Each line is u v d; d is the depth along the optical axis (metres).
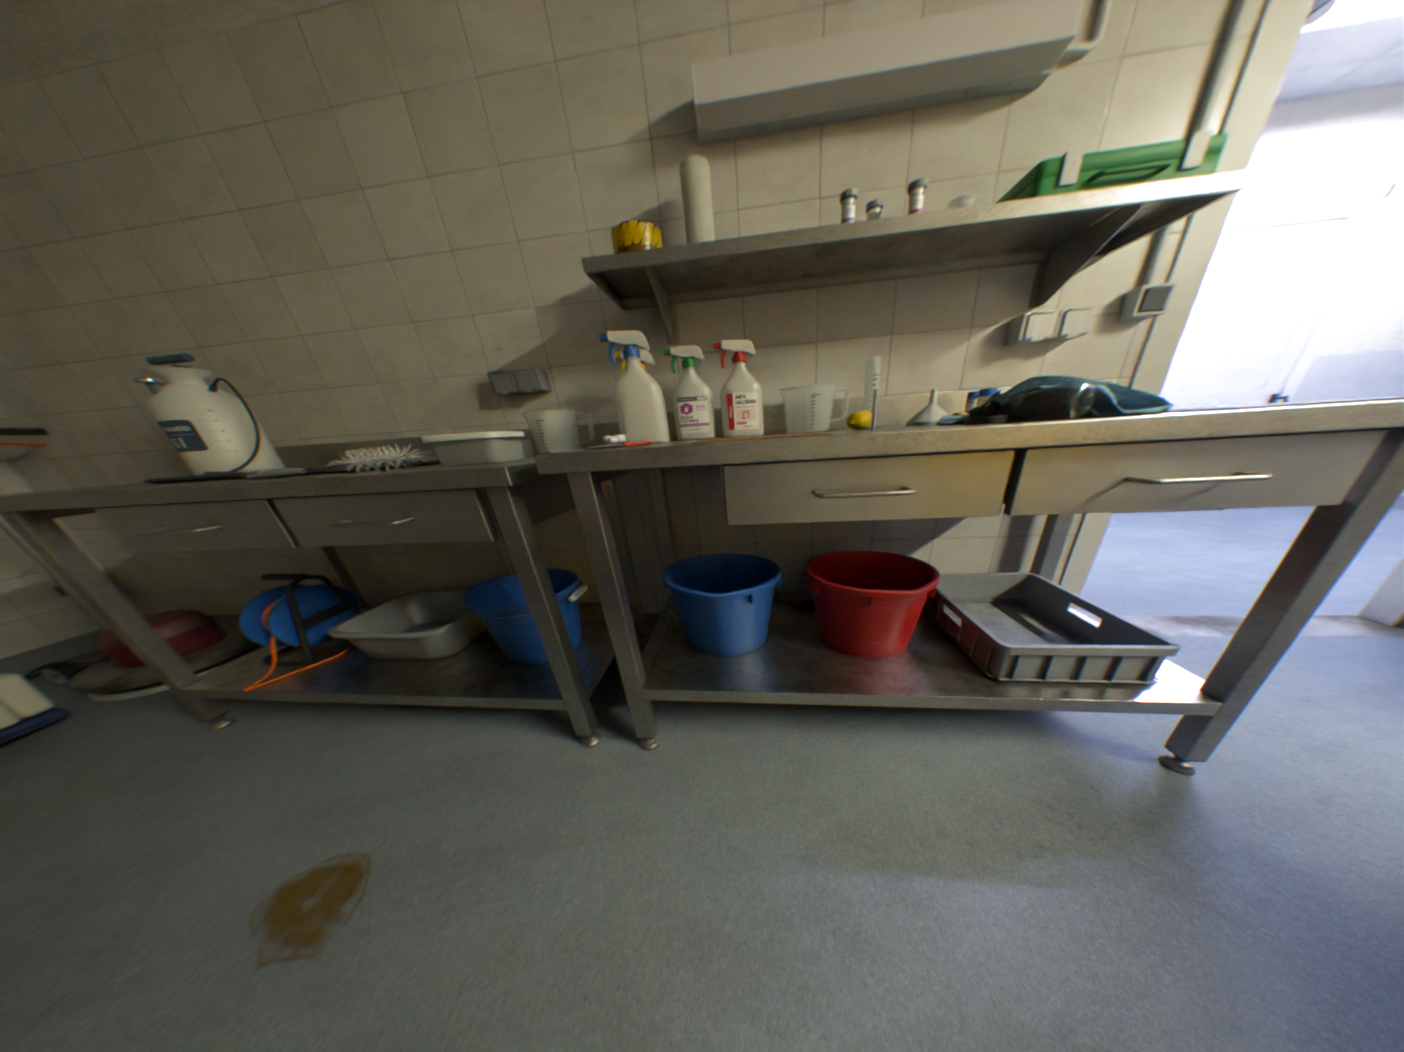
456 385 1.118
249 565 1.525
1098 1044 0.445
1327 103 1.758
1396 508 2.332
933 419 0.869
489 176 0.893
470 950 0.565
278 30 0.820
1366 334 2.103
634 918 0.590
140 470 1.375
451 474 0.608
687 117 0.813
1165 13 0.686
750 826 0.716
